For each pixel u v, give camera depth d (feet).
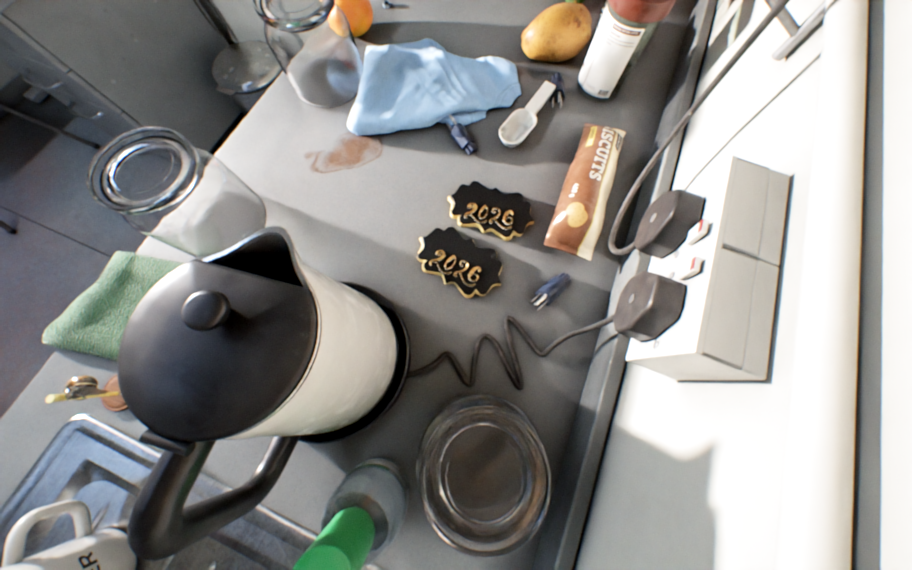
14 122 5.300
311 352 0.695
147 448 1.243
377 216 1.583
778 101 0.947
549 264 1.518
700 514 0.659
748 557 0.540
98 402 1.300
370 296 1.396
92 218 4.779
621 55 1.560
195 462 0.674
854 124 0.610
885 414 0.443
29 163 5.059
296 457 1.250
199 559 1.155
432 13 2.040
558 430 1.294
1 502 1.188
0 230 4.695
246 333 0.681
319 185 1.633
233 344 0.673
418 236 1.553
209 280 0.724
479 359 1.376
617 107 1.823
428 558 1.156
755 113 1.038
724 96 1.300
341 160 1.682
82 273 4.511
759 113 1.017
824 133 0.632
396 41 1.958
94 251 4.617
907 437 0.414
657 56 1.953
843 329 0.486
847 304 0.498
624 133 1.653
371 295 1.394
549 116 1.795
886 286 0.502
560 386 1.347
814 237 0.563
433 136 1.740
